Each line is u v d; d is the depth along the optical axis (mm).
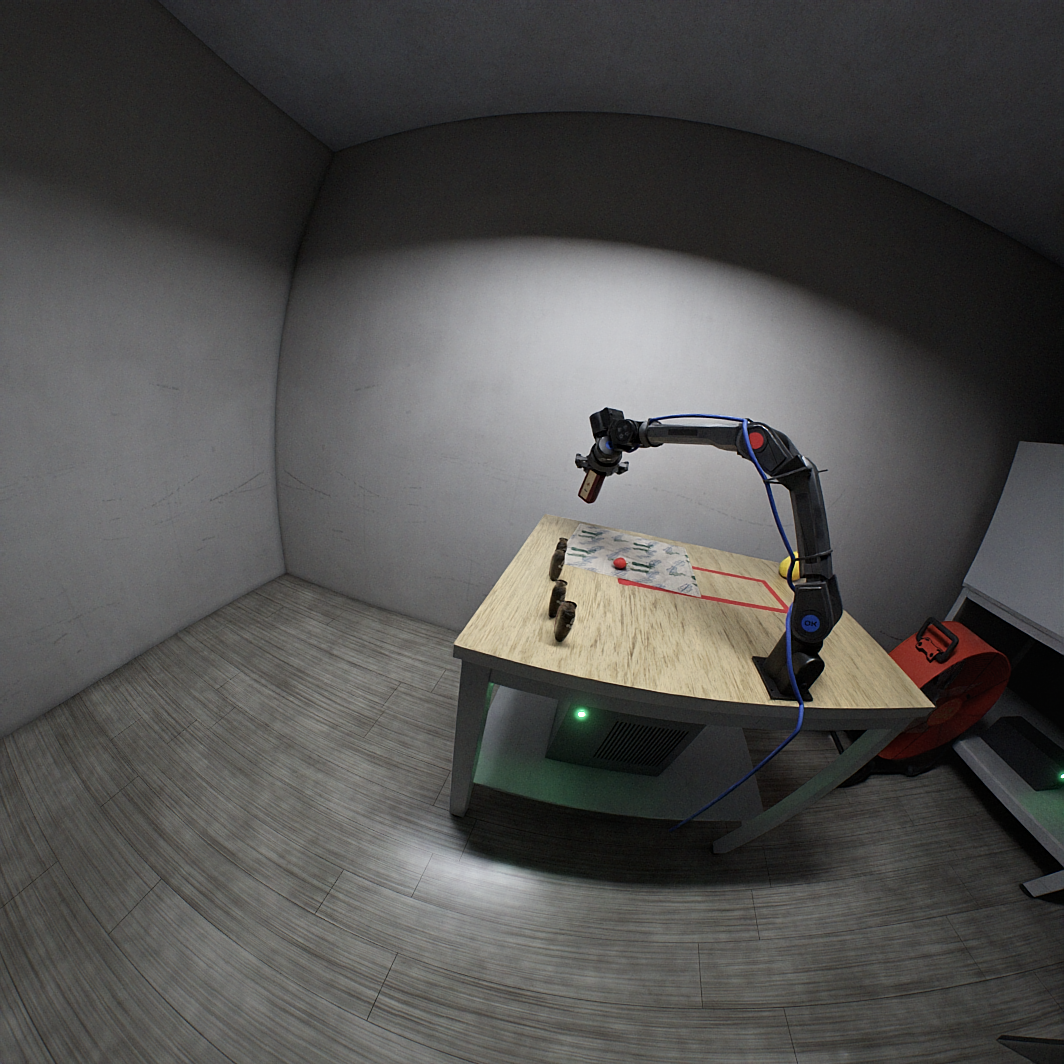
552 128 702
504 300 1041
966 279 444
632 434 619
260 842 440
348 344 1223
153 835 312
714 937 294
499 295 1038
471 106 645
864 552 985
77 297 370
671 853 571
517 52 372
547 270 970
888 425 813
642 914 392
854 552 999
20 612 381
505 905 431
